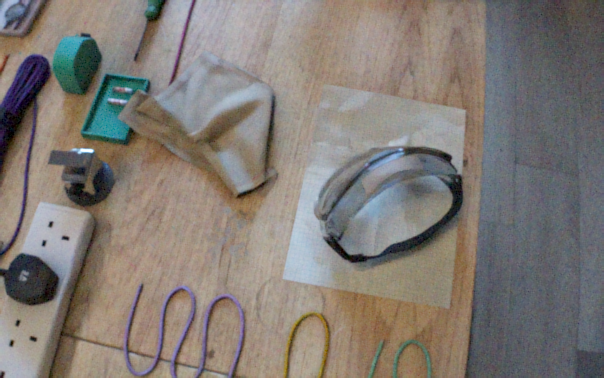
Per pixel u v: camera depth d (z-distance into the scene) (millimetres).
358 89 721
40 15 777
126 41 753
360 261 592
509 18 1764
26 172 664
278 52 744
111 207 649
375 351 584
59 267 586
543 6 1795
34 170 669
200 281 614
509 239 1441
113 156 677
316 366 578
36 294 549
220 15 772
